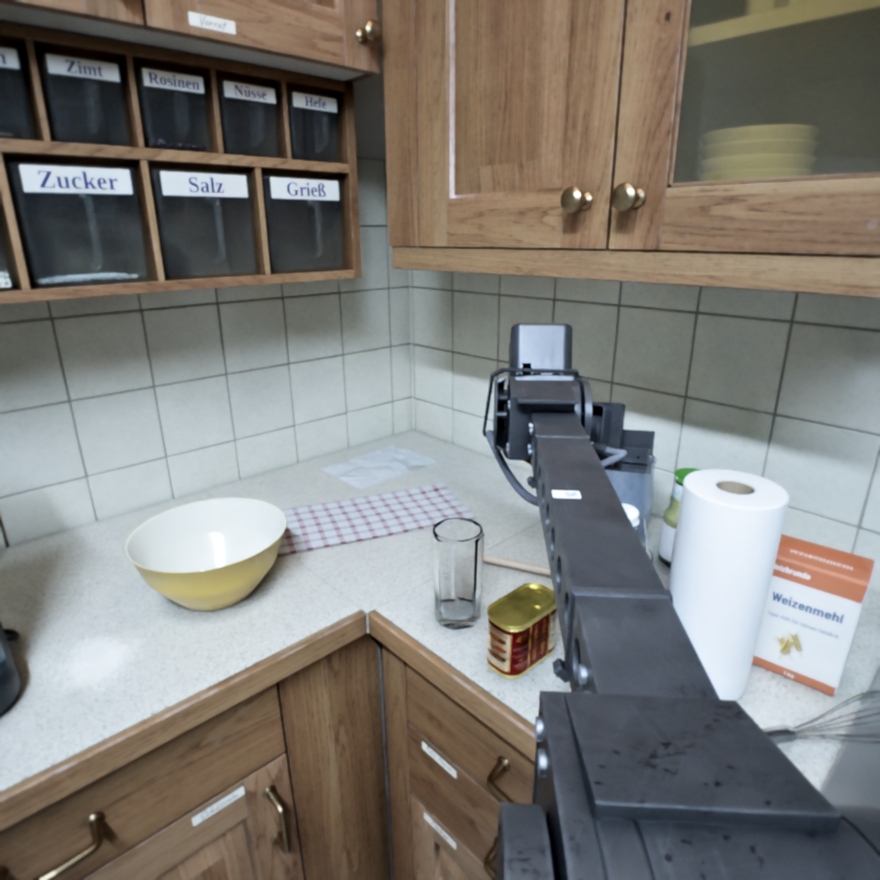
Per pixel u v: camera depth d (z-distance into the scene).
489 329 1.363
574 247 0.774
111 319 1.072
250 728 0.794
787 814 0.097
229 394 1.270
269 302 1.280
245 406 1.301
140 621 0.834
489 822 0.801
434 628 0.818
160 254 0.874
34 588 0.912
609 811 0.100
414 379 1.615
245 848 0.852
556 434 0.364
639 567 0.212
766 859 0.091
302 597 0.890
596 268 0.761
